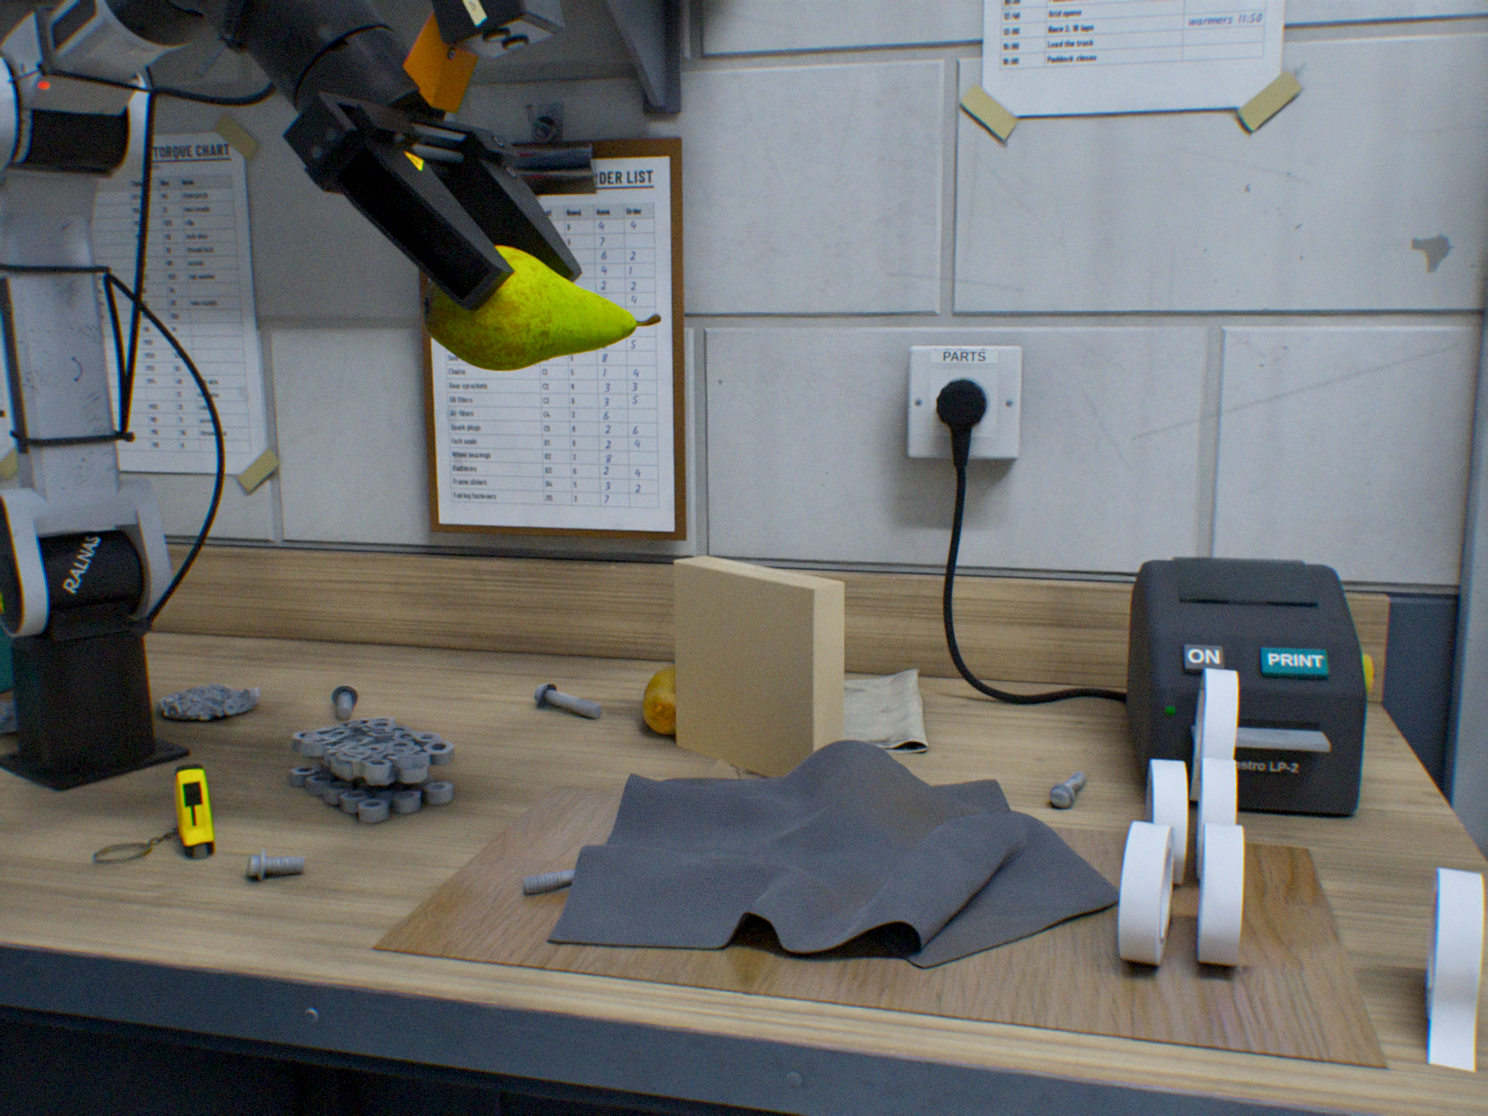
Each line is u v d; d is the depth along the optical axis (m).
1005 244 1.074
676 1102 0.642
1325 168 1.010
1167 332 1.056
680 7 1.098
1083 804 0.840
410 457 1.231
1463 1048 0.555
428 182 0.596
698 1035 0.582
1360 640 1.039
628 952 0.649
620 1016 0.594
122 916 0.695
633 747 0.953
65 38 0.752
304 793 0.868
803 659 0.854
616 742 0.964
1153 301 1.054
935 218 1.084
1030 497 1.103
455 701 1.067
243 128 1.215
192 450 1.280
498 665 1.172
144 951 0.657
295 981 0.628
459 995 0.613
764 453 1.151
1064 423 1.087
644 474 1.153
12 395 0.879
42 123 0.806
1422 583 1.043
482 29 0.601
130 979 0.651
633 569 1.173
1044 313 1.078
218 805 0.848
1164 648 0.832
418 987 0.620
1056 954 0.644
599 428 1.156
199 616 1.287
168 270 1.254
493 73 1.154
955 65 1.064
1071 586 1.085
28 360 0.861
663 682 0.963
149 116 0.814
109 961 0.652
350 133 0.571
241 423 1.263
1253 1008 0.594
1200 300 1.046
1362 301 1.019
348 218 1.205
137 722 0.912
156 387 1.278
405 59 0.629
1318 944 0.652
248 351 1.248
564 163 1.113
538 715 1.029
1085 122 1.044
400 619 1.236
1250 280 1.035
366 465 1.243
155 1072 1.094
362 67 0.617
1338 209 1.012
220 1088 1.178
